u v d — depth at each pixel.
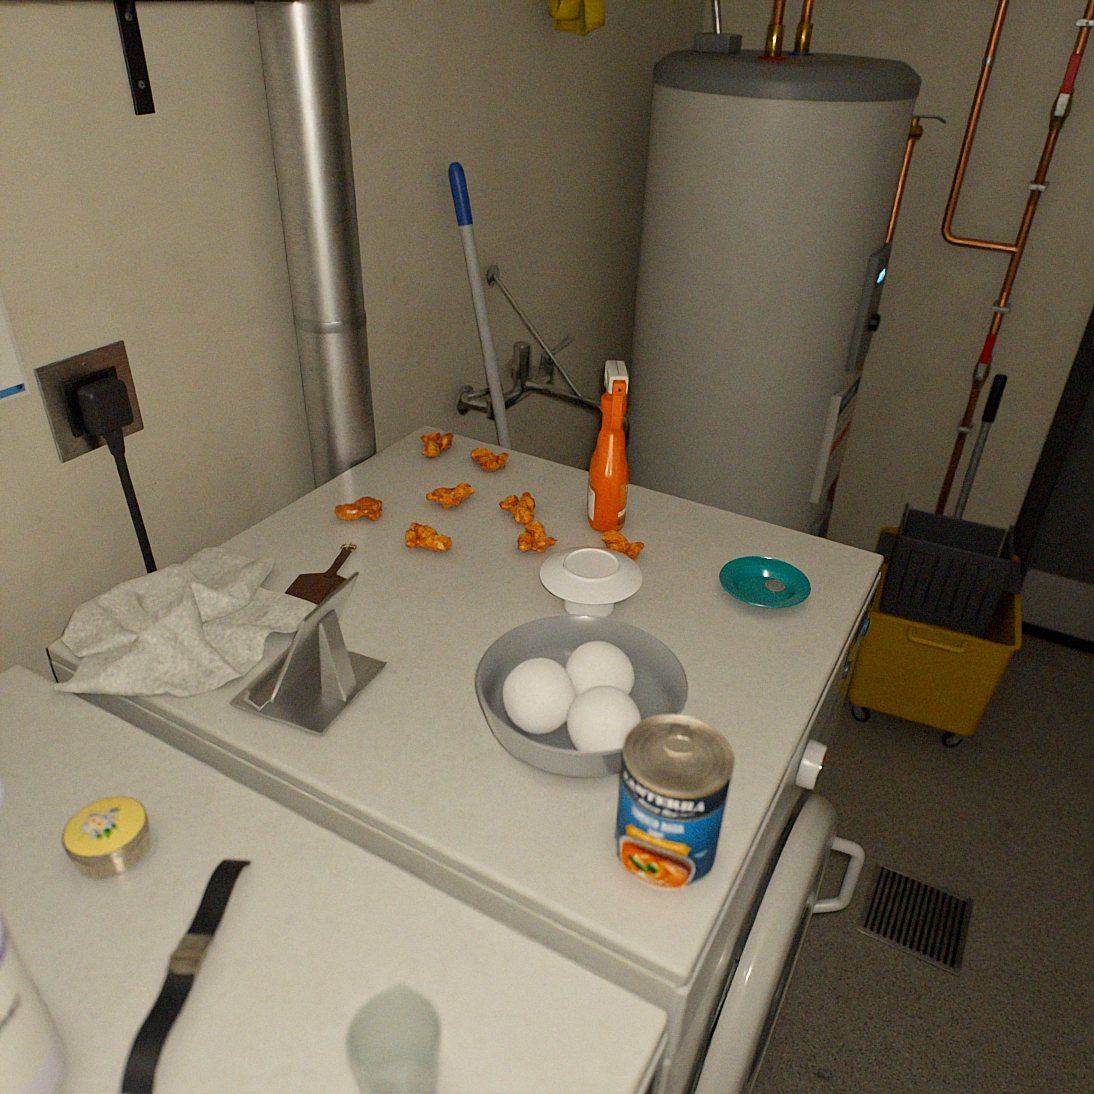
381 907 0.709
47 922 0.689
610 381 1.083
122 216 1.025
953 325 2.281
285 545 1.154
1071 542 2.503
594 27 1.610
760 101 1.677
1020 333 2.213
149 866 0.735
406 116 1.392
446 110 1.472
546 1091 0.596
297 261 1.198
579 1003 0.648
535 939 0.750
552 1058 0.614
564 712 0.836
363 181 1.351
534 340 1.956
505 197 1.697
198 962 0.647
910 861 1.973
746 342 1.915
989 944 1.806
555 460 2.226
